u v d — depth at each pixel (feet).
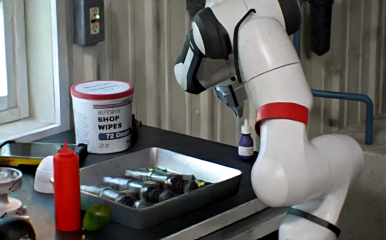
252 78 6.948
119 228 7.870
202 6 11.116
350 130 13.240
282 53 6.878
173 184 8.501
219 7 7.224
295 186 6.646
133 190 8.322
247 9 7.188
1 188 7.857
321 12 12.643
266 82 6.858
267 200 6.704
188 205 8.134
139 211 7.762
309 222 6.946
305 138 6.776
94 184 8.727
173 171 9.031
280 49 6.881
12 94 10.297
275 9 7.190
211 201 8.323
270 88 6.847
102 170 8.784
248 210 8.370
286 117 6.769
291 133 6.756
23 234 7.239
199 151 9.600
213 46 7.159
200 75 8.391
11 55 10.211
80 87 9.643
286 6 7.197
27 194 8.576
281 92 6.830
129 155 8.984
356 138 12.922
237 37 6.978
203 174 8.815
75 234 7.768
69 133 10.161
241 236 8.413
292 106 6.810
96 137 9.507
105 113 9.441
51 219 8.053
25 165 9.268
